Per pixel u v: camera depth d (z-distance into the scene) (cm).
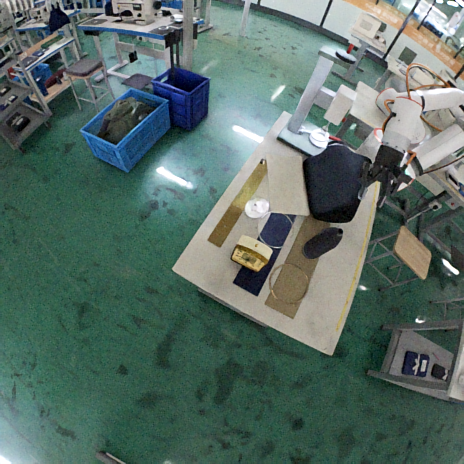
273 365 125.8
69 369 104.7
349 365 130.3
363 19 192.5
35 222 135.6
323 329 65.6
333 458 101.2
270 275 69.8
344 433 109.7
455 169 118.7
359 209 85.8
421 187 211.2
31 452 68.5
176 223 152.6
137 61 226.1
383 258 166.4
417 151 65.0
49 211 140.8
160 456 92.7
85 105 186.5
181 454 95.4
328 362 130.0
